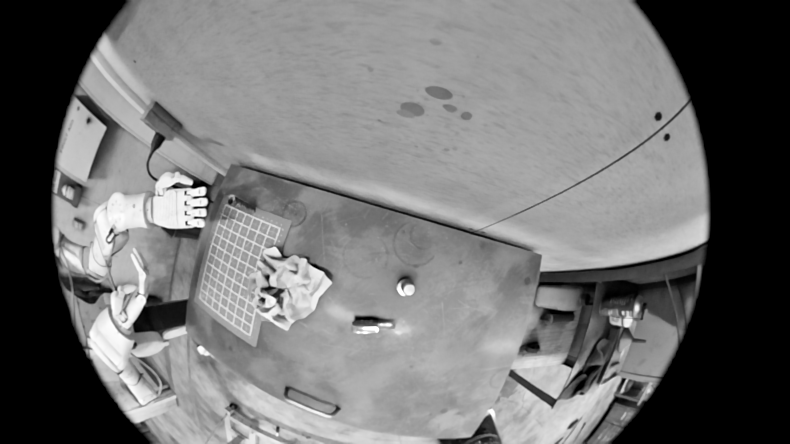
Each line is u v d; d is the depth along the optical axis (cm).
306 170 35.9
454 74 10.2
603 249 23.2
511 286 34.4
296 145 26.7
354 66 11.8
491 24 6.1
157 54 7.9
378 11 7.3
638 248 15.3
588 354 26.3
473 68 9.2
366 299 34.6
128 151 54.9
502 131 13.1
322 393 28.6
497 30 6.2
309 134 22.8
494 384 28.0
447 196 28.2
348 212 39.2
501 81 9.2
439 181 24.7
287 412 87.5
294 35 9.5
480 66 8.9
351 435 82.7
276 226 38.2
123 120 36.8
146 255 83.9
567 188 15.4
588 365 24.6
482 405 26.4
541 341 60.6
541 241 32.2
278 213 39.3
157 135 22.9
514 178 18.1
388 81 12.5
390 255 36.9
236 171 42.4
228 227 38.1
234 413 79.2
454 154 18.4
